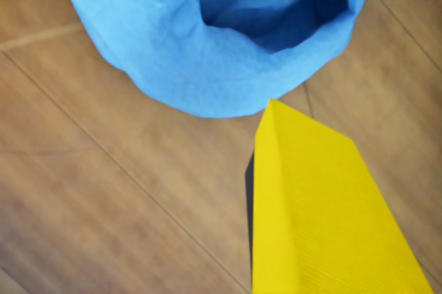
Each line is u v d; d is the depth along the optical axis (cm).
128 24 31.2
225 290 37.4
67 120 34.9
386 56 37.0
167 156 35.9
